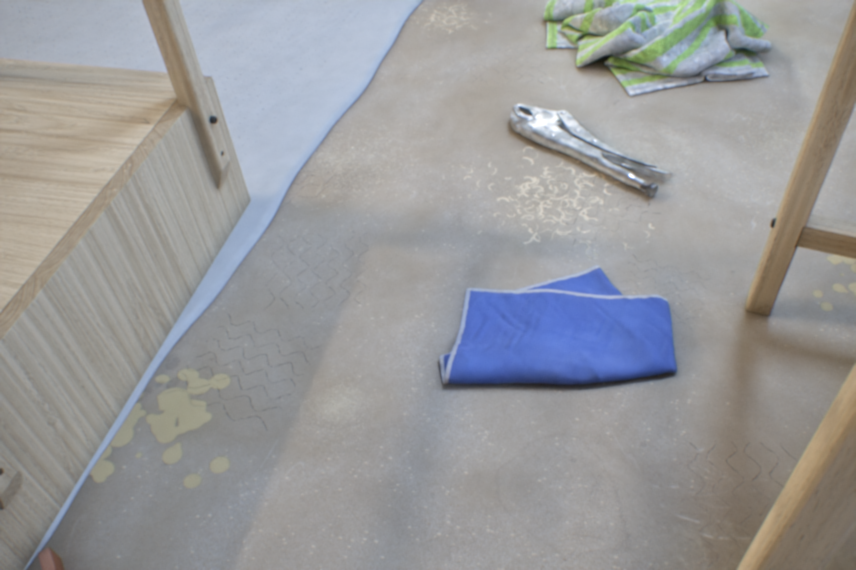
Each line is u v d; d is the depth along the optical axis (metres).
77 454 0.677
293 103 1.082
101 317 0.683
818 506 0.299
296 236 0.895
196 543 0.640
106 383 0.704
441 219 0.899
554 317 0.772
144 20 1.284
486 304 0.801
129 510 0.665
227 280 0.850
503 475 0.666
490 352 0.739
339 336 0.786
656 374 0.722
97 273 0.670
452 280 0.830
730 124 0.991
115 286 0.697
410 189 0.941
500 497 0.652
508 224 0.886
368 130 1.032
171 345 0.787
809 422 0.683
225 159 0.837
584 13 1.159
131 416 0.732
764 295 0.750
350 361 0.763
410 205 0.920
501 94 1.071
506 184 0.936
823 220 0.681
